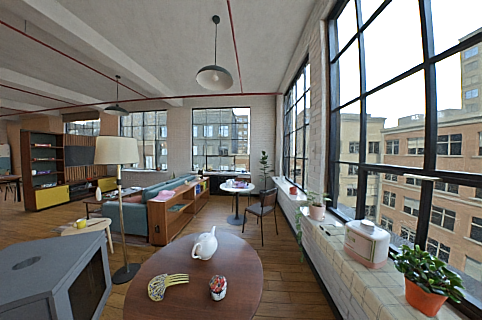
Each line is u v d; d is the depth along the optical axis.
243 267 0.704
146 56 2.173
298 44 1.917
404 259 0.470
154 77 2.811
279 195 3.296
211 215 2.779
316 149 1.425
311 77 1.526
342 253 0.716
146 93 3.622
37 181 2.695
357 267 0.615
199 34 1.781
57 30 1.278
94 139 3.976
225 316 0.469
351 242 0.690
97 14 1.368
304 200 1.616
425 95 0.520
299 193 1.897
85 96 3.502
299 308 1.037
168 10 1.418
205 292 0.562
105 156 1.093
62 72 2.383
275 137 3.907
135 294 0.530
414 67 0.554
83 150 3.611
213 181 3.976
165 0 1.303
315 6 1.328
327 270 1.132
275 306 1.061
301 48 1.800
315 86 1.430
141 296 0.524
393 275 0.550
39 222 2.122
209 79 1.711
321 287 1.187
